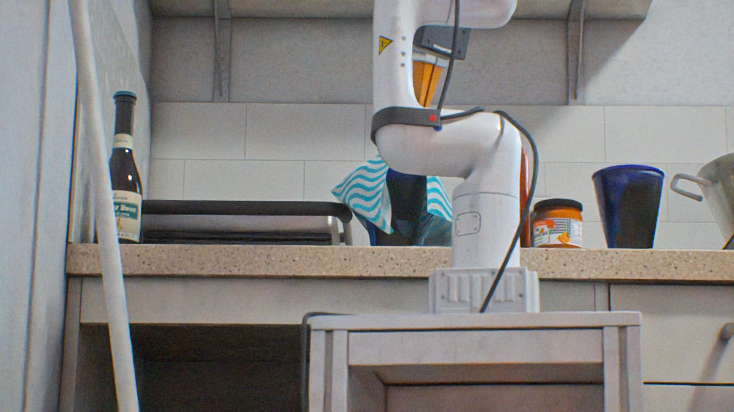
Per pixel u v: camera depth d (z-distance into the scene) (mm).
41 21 2090
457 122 2046
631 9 2915
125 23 2692
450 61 2061
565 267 2227
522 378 2116
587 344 1824
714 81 2928
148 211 2387
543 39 2954
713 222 2853
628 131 2898
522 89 2930
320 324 1866
